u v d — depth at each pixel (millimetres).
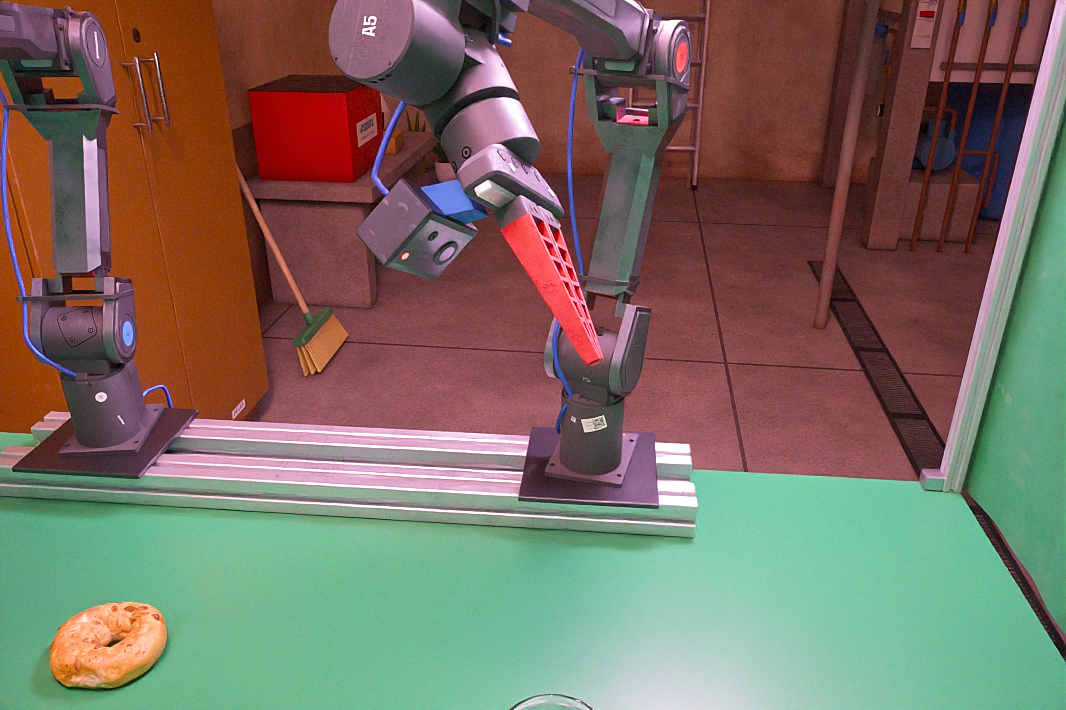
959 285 3772
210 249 2253
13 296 1638
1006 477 854
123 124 1842
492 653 710
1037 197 782
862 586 787
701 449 2523
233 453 957
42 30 759
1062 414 756
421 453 926
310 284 3475
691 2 5094
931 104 5179
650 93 5346
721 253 4152
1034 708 661
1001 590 783
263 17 3396
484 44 519
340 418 2677
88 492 894
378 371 2976
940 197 4244
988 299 834
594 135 5498
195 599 767
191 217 2147
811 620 747
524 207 487
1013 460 841
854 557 825
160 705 659
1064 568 737
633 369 819
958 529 865
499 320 3390
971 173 4620
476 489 855
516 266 3967
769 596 774
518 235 489
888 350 3146
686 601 768
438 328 3315
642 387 2878
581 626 739
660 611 756
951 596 775
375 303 3545
